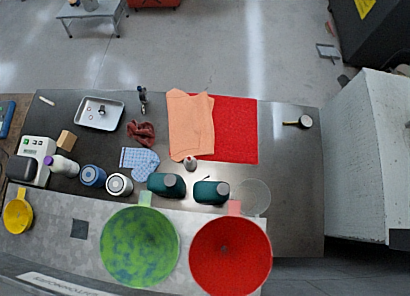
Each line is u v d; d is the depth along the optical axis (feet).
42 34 7.341
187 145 2.671
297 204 2.471
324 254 3.390
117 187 2.271
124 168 2.644
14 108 3.098
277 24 7.095
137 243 1.407
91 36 7.126
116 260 1.226
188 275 1.347
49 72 6.719
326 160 2.974
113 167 2.650
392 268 2.117
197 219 1.455
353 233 2.136
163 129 2.783
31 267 1.248
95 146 2.736
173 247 1.251
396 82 2.128
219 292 1.130
